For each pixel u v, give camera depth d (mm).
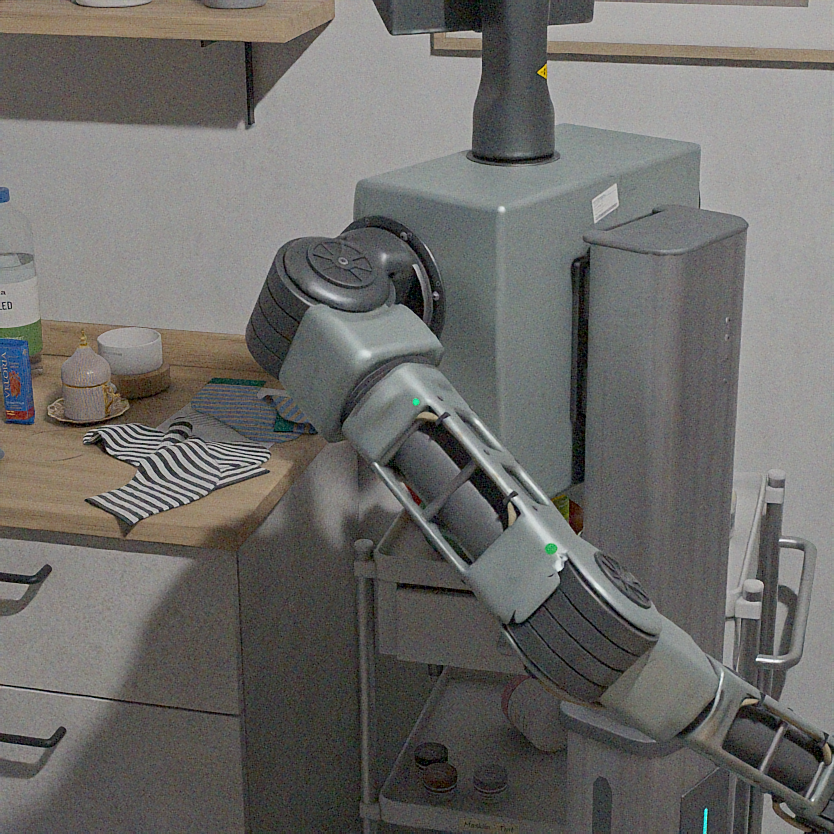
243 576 2139
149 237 2549
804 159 2276
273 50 2406
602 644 1259
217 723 2182
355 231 1469
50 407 2398
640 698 1302
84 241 2577
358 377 1360
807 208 2297
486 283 1430
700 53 2244
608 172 1505
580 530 2227
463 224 1428
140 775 2239
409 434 1352
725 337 1496
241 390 2483
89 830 2290
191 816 2241
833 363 2358
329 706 2535
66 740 2250
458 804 2273
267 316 1414
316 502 2395
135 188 2528
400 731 2726
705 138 2299
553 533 1285
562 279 1483
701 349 1471
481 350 1453
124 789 2253
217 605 2124
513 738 2419
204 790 2222
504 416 1464
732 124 2284
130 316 2600
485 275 1428
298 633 2367
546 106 1523
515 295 1437
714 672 1323
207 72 2441
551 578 1267
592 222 1498
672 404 1462
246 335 1448
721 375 1506
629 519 1506
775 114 2266
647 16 2255
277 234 2497
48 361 2612
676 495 1495
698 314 1455
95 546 2139
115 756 2239
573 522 2229
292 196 2472
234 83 2436
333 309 1388
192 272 2550
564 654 1262
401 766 2331
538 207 1435
